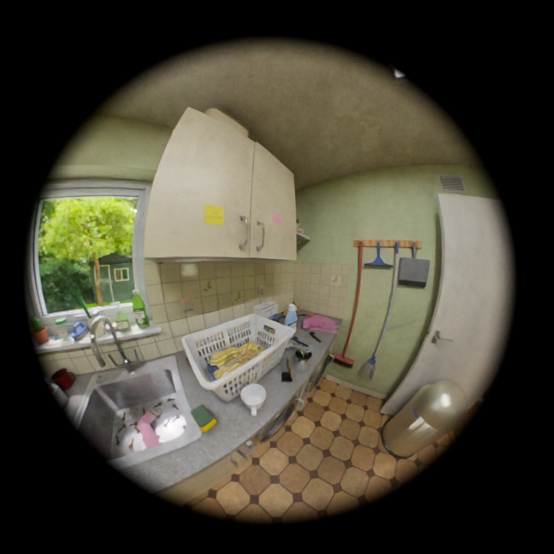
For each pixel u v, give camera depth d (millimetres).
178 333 550
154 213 226
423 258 482
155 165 313
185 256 322
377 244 737
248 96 193
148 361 390
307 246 1228
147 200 408
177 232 291
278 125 396
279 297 1226
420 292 516
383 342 729
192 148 237
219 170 339
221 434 179
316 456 300
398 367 586
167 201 245
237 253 465
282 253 679
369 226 769
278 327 601
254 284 962
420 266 481
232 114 295
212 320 717
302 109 266
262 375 448
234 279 821
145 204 407
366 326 855
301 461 280
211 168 315
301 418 672
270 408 297
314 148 564
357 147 442
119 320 315
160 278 474
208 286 685
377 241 733
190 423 186
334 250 1030
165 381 373
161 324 479
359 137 354
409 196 459
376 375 728
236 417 251
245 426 221
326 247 1083
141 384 275
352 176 751
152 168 308
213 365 451
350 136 373
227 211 405
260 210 524
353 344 937
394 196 551
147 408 231
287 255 718
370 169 607
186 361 484
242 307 893
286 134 467
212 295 710
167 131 257
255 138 504
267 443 449
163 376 372
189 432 155
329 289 1106
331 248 1049
